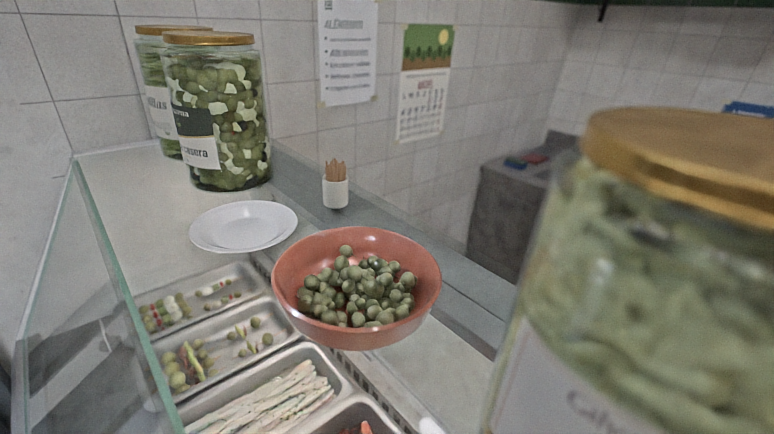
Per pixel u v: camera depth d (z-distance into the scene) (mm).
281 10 929
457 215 1889
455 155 1665
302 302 351
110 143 811
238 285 1011
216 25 850
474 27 1406
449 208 1813
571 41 1905
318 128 1140
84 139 778
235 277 1038
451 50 1371
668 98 1673
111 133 804
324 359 764
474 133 1691
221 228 511
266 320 902
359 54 1123
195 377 730
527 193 1675
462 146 1671
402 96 1306
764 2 1376
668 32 1607
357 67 1137
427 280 378
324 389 731
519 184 1674
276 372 763
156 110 682
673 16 1580
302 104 1072
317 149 1169
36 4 656
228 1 846
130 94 798
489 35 1481
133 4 741
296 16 959
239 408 687
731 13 1448
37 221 785
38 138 731
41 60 689
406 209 1593
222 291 987
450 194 1768
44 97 712
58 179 777
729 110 1531
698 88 1586
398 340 318
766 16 1383
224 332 862
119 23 739
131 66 780
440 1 1248
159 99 667
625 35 1726
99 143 798
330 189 568
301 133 1109
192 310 921
